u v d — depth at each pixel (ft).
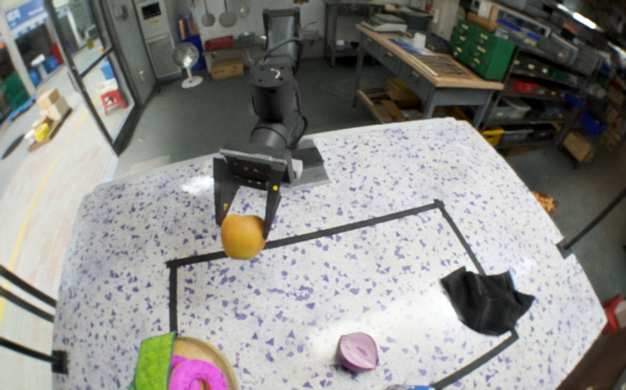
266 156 1.055
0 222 4.652
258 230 1.116
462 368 1.252
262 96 1.042
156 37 8.341
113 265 1.636
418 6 9.734
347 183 2.232
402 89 6.918
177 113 8.047
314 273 1.705
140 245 1.774
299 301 1.577
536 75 4.199
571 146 6.801
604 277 4.014
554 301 1.454
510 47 3.465
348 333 1.447
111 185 2.198
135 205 2.029
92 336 1.246
